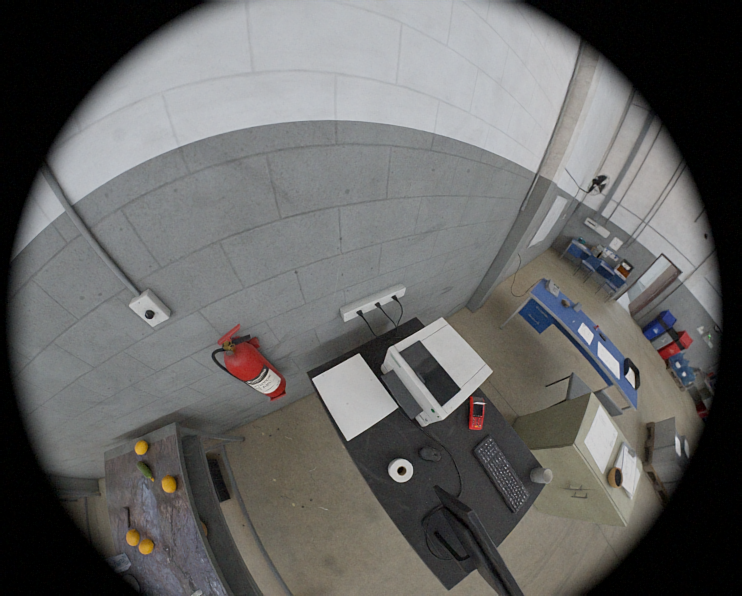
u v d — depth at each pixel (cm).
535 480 53.1
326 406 84.8
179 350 56.0
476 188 80.2
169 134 17.4
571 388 118.9
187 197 29.4
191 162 24.6
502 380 175.7
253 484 109.3
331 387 84.0
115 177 14.9
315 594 53.2
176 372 61.2
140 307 34.2
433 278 129.5
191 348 59.3
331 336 112.3
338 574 67.4
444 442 73.9
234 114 22.3
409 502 57.3
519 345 205.1
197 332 56.9
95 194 13.4
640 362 168.6
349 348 138.1
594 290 316.2
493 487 57.4
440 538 41.7
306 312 85.0
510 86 35.2
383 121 38.8
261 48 13.2
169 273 38.0
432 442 74.3
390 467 63.8
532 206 116.4
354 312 97.8
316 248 63.4
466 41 19.4
